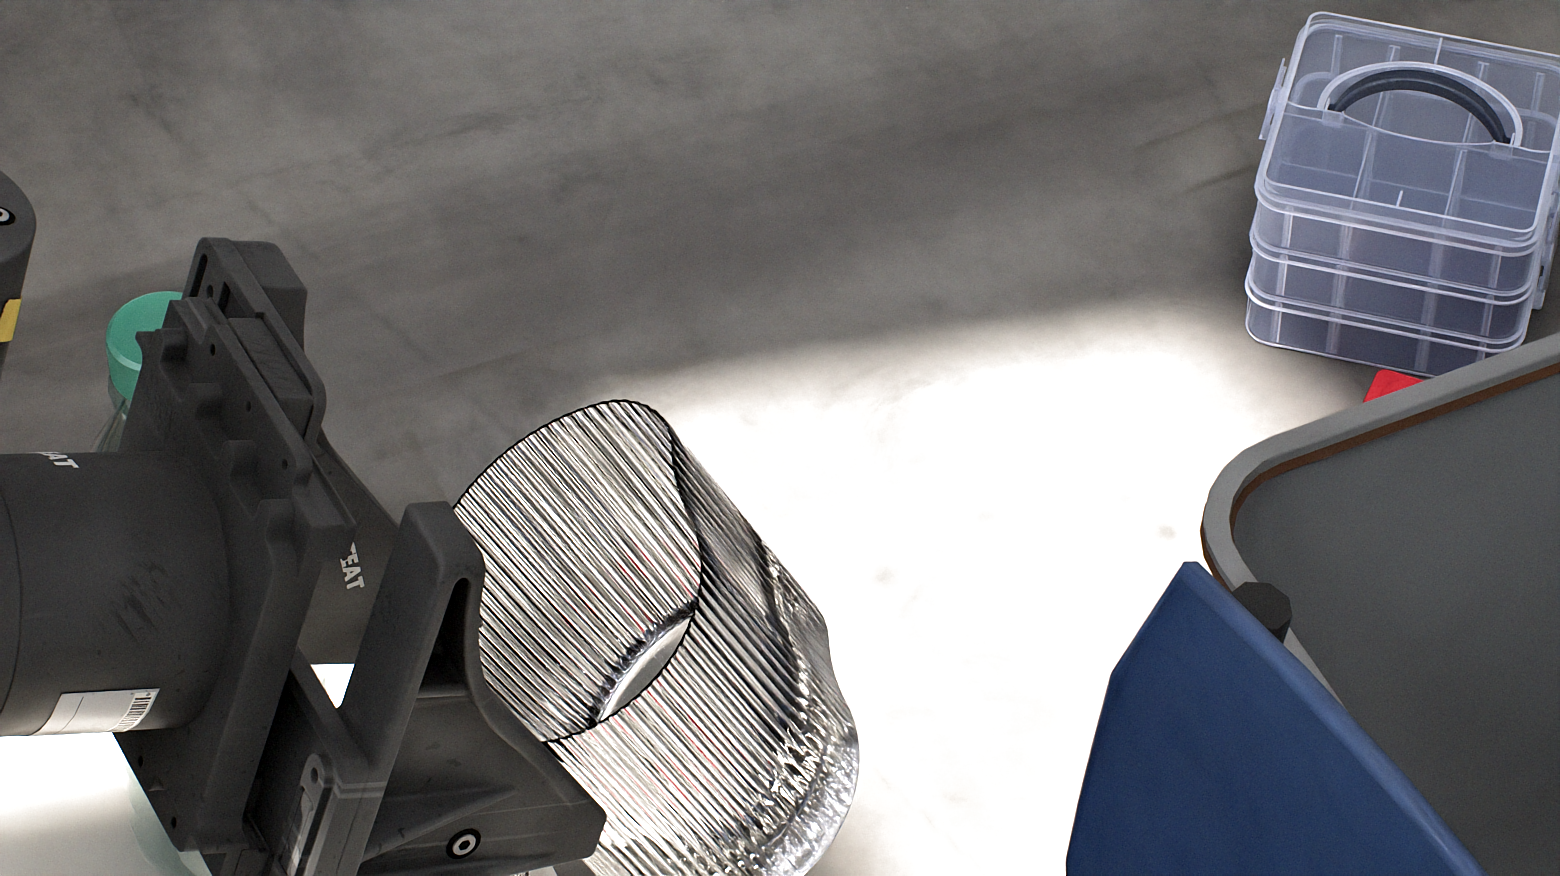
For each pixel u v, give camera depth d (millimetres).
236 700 884
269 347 905
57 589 865
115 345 1138
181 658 883
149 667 880
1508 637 1703
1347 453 1579
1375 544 1624
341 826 888
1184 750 1323
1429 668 1693
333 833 888
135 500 882
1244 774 1299
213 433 897
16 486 871
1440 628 1678
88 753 1321
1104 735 1359
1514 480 1635
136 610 874
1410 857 1234
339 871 895
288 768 906
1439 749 1734
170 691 886
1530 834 1805
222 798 899
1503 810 1784
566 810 948
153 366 914
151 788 918
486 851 942
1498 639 1701
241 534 880
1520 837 1804
